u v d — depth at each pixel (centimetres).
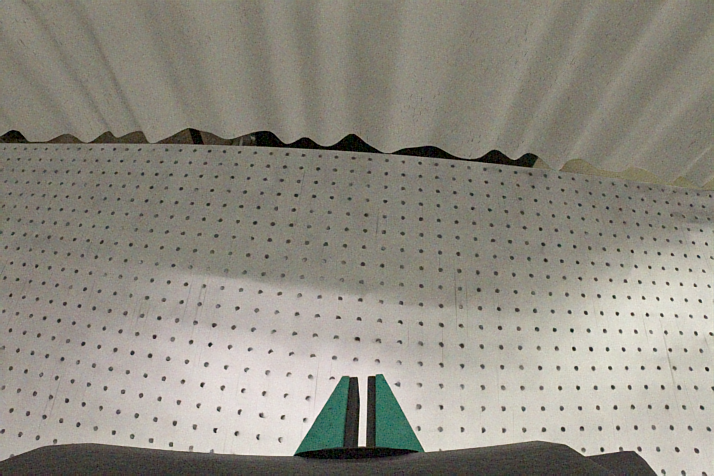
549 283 52.2
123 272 52.8
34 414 43.1
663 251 54.5
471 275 52.9
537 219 57.1
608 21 40.9
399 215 57.3
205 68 51.7
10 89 55.0
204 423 43.7
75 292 51.2
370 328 49.5
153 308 50.4
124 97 58.4
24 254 54.0
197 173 60.9
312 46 47.5
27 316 49.3
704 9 37.8
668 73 44.4
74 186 60.1
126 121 63.3
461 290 52.2
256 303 51.0
